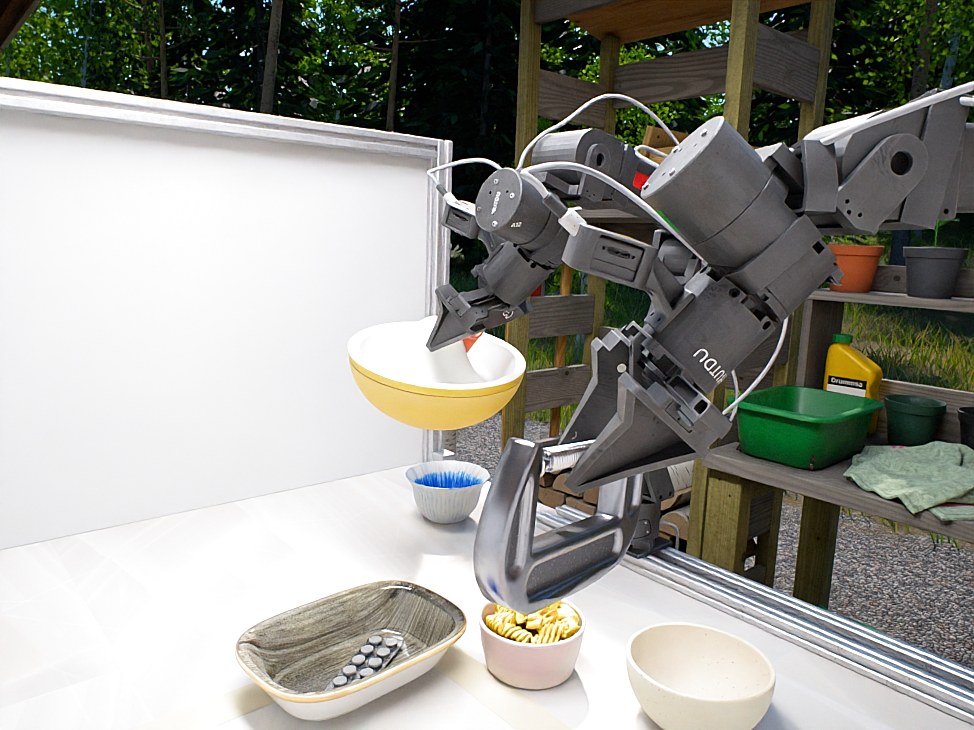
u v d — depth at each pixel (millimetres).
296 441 1127
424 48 22236
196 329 1003
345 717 602
